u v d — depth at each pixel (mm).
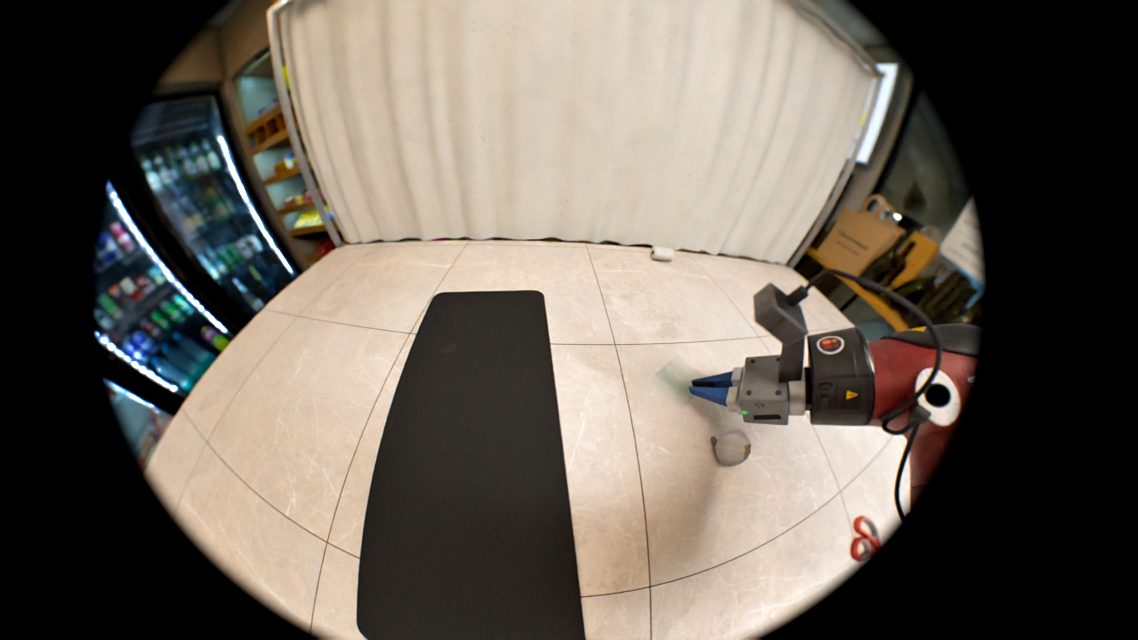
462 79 311
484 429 214
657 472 168
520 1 181
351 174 470
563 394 259
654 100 330
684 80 284
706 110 320
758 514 92
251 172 540
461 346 313
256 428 136
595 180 498
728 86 257
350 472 144
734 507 111
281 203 768
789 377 114
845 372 65
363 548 76
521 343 322
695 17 159
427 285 438
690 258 574
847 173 267
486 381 268
